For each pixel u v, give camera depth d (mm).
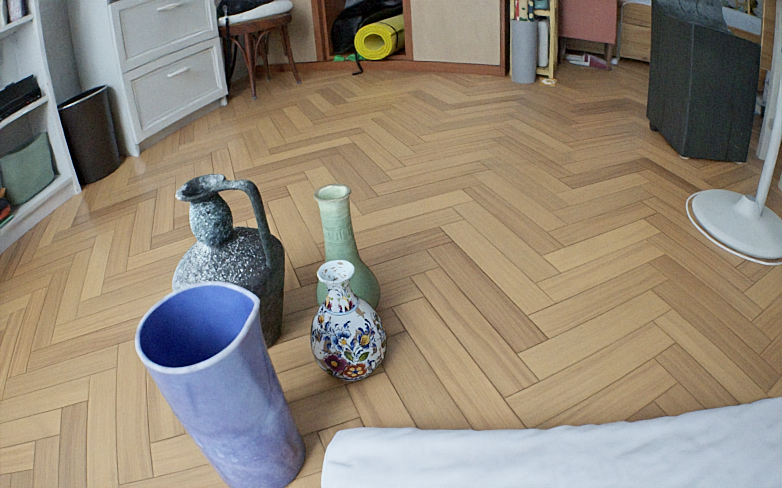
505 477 431
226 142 1558
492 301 806
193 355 506
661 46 1277
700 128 1220
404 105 1737
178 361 485
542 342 719
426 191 1144
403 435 508
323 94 1959
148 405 632
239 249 637
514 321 762
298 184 1220
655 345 687
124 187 1337
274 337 732
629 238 941
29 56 1056
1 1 798
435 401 640
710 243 911
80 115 1253
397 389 662
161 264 952
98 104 1302
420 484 441
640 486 385
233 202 1165
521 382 657
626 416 584
